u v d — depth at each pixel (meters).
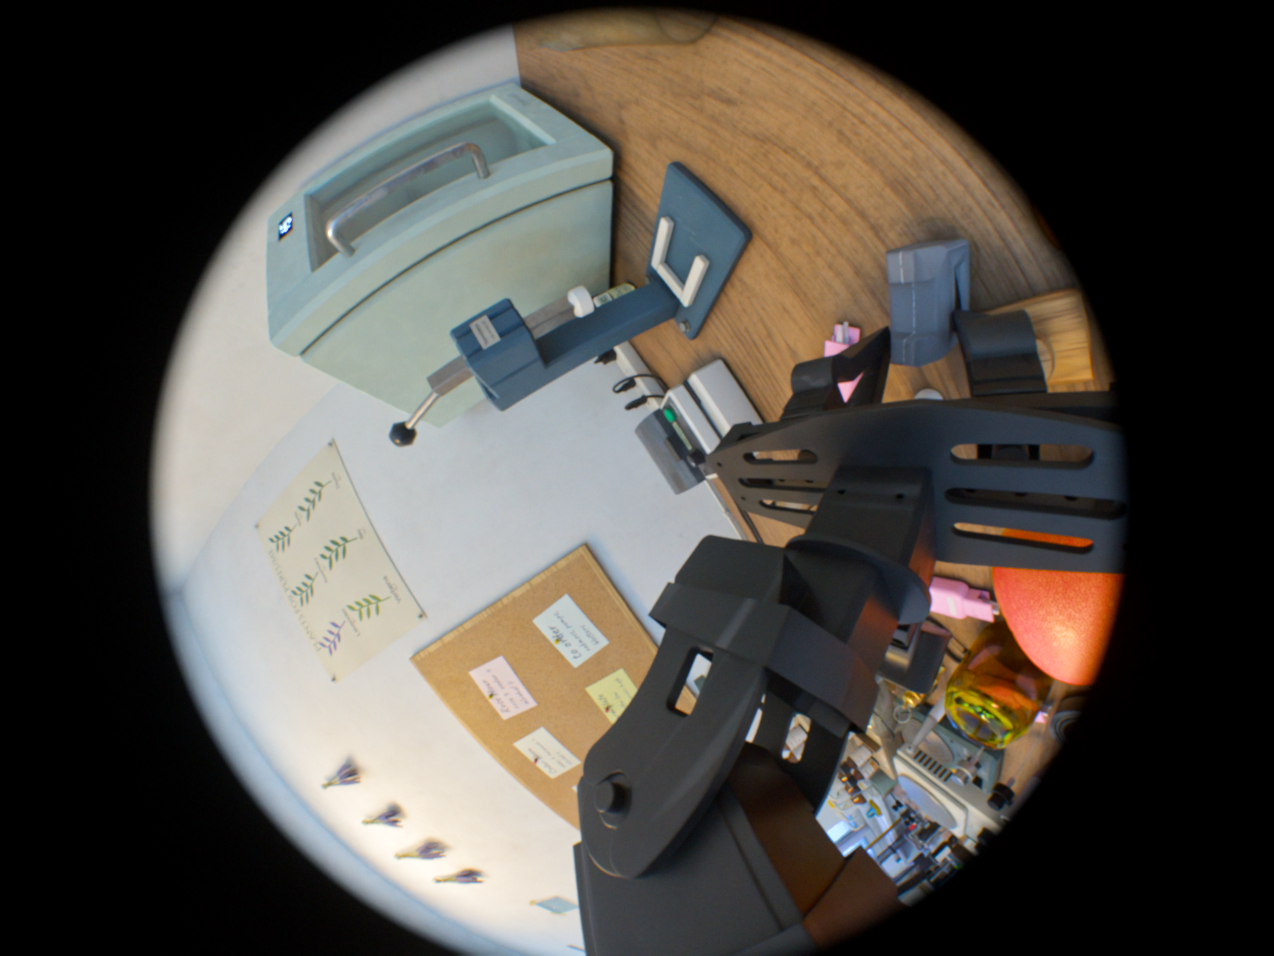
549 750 0.520
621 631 0.552
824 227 0.130
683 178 0.172
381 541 0.506
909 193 0.077
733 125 0.116
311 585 0.471
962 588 0.163
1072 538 0.051
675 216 0.209
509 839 0.500
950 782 0.211
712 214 0.178
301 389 0.427
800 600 0.056
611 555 0.567
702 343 0.330
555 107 0.202
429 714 0.500
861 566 0.051
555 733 0.525
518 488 0.549
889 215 0.094
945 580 0.181
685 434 0.346
